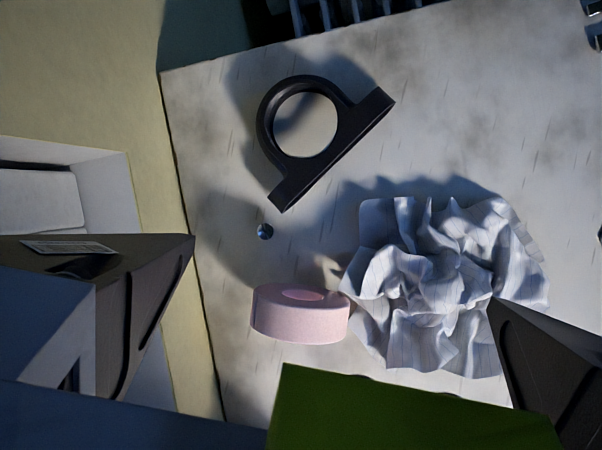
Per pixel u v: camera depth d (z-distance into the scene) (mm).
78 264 90
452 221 338
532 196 351
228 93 384
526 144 349
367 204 361
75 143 278
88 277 82
